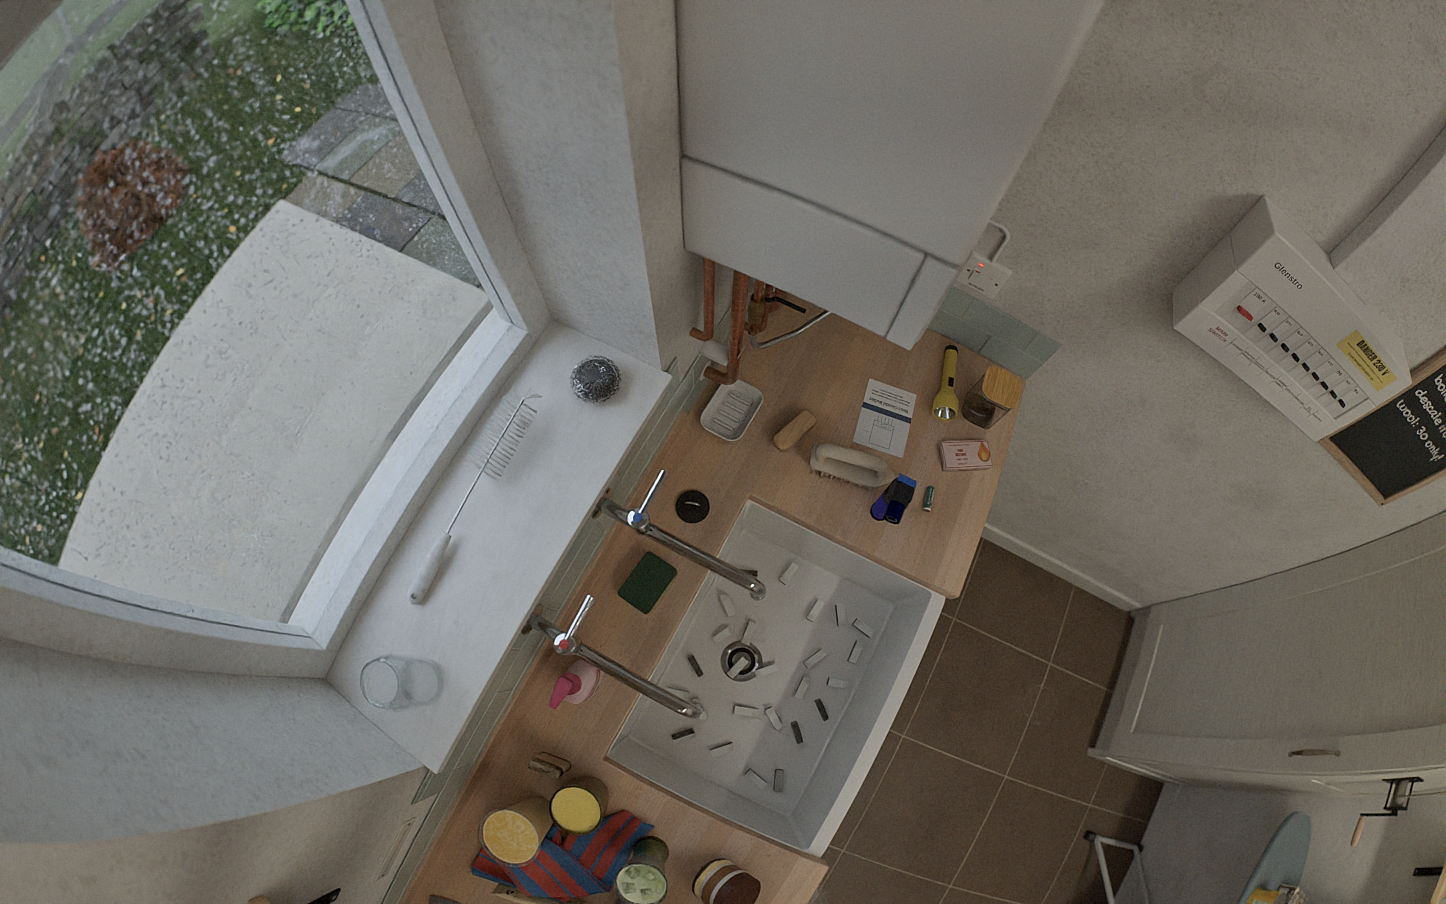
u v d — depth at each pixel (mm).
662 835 780
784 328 1143
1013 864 1435
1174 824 1317
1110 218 692
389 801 510
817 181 459
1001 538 1824
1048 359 1033
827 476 1025
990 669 1719
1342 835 555
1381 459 571
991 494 1018
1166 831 1332
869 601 1188
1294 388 586
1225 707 1040
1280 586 1025
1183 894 1034
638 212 501
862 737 911
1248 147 444
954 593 946
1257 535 1017
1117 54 475
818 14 314
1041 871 1414
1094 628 1765
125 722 223
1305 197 425
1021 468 1423
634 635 910
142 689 275
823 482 1021
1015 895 1383
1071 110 587
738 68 387
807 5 310
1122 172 616
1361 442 595
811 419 1030
